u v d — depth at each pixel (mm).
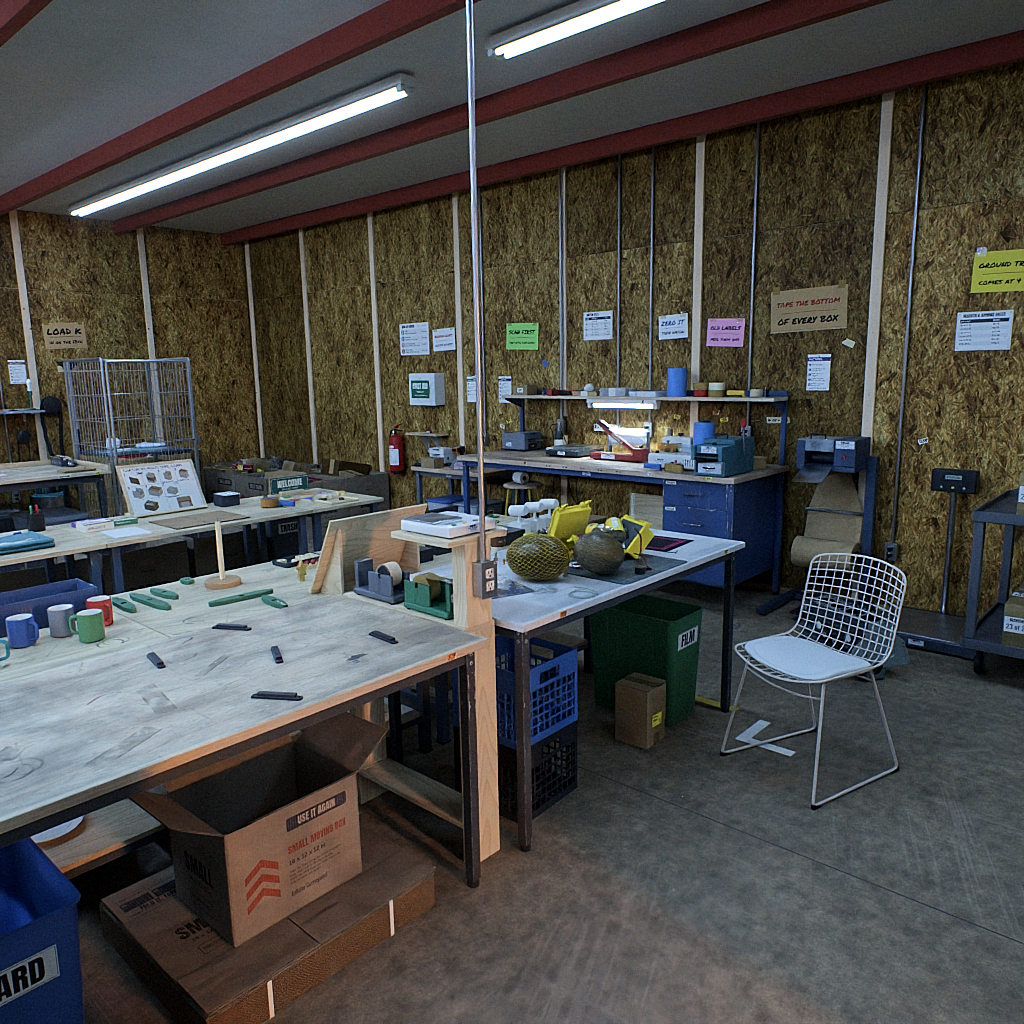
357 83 4545
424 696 3275
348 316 8372
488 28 3844
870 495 4934
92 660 2201
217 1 3515
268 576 3236
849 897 2374
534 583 2906
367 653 2216
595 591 2782
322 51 3888
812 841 2656
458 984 2066
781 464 5341
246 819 2379
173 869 2365
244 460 9429
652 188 5752
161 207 7681
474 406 7322
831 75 4557
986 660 4229
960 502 4728
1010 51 4020
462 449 7261
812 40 4059
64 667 2152
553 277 6500
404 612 2592
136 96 4690
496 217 6813
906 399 4844
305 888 2186
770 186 5208
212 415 9484
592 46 4083
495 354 7053
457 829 2763
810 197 5048
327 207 7895
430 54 4147
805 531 5315
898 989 2023
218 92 4554
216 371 9461
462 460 6384
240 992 1890
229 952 2021
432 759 3264
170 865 2590
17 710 1879
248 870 2041
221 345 9473
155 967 2010
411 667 2108
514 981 2073
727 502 4877
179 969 1966
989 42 4074
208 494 8778
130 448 6855
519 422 6980
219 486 8581
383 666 2116
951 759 3185
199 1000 1867
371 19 3626
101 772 1577
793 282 5199
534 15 3712
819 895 2386
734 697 3818
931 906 2329
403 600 2695
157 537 4120
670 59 3967
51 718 1831
